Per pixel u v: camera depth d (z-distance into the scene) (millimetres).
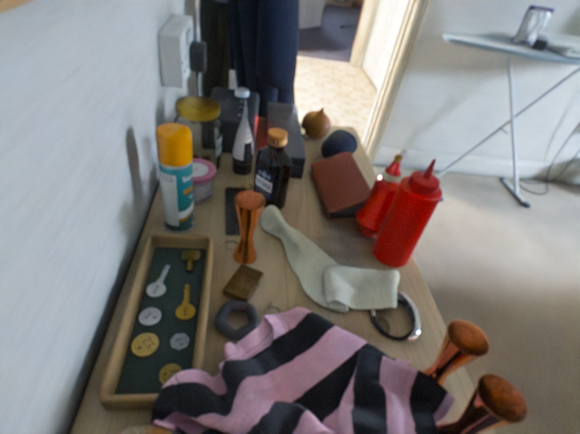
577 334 1608
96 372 391
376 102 2424
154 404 353
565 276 1895
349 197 643
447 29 1984
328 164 729
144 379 385
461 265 1845
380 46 3666
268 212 611
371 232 608
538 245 2067
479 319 1592
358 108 3255
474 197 2368
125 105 455
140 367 394
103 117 386
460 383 442
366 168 806
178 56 617
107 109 396
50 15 273
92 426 352
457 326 381
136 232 543
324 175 708
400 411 376
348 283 525
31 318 273
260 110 993
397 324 494
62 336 325
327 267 537
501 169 2608
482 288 1741
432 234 2006
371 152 2448
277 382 404
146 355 404
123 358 399
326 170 717
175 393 350
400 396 407
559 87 2245
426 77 2148
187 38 648
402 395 409
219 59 2009
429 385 406
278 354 432
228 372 375
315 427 337
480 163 2562
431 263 1824
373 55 3849
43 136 272
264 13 813
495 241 2038
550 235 2159
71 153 318
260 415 331
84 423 353
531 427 1262
